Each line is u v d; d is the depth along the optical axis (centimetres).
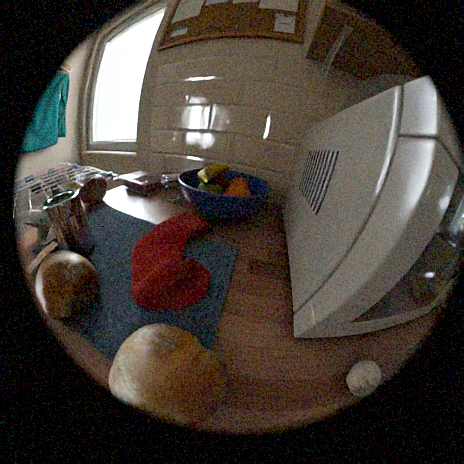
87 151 62.1
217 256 22.6
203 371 5.1
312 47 20.4
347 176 10.8
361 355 7.2
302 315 11.4
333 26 10.1
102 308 8.7
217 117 40.8
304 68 28.0
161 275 12.5
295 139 39.0
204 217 34.0
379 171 6.5
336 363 7.4
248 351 10.0
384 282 5.4
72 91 32.3
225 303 15.4
